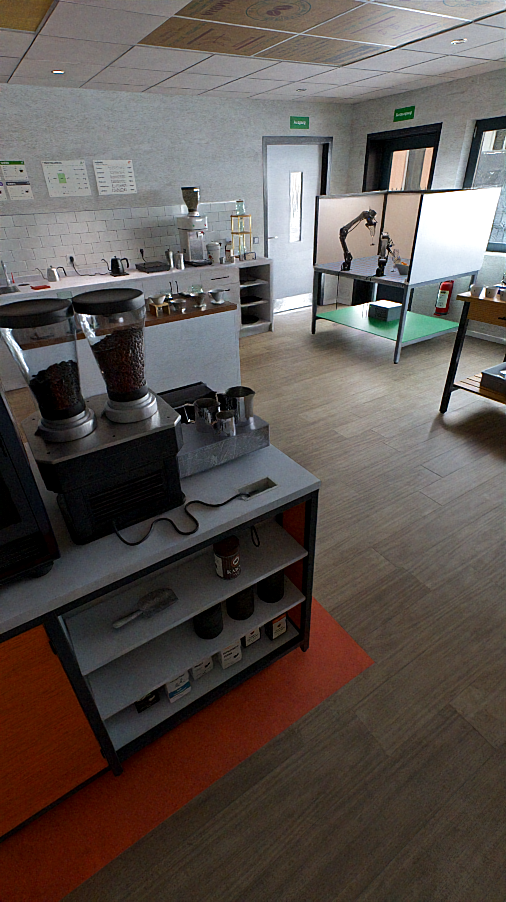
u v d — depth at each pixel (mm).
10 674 1014
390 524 2445
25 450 939
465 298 3049
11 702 1054
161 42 2918
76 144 4248
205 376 3478
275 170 5551
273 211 5782
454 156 4750
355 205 5087
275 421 3559
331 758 1473
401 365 4504
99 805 1390
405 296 4176
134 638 1222
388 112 5237
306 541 1466
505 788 1387
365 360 4671
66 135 4178
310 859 1261
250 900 1196
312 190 5958
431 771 1432
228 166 5110
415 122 4998
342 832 1309
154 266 4689
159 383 3283
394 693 1648
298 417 3603
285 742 1519
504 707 1592
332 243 5149
